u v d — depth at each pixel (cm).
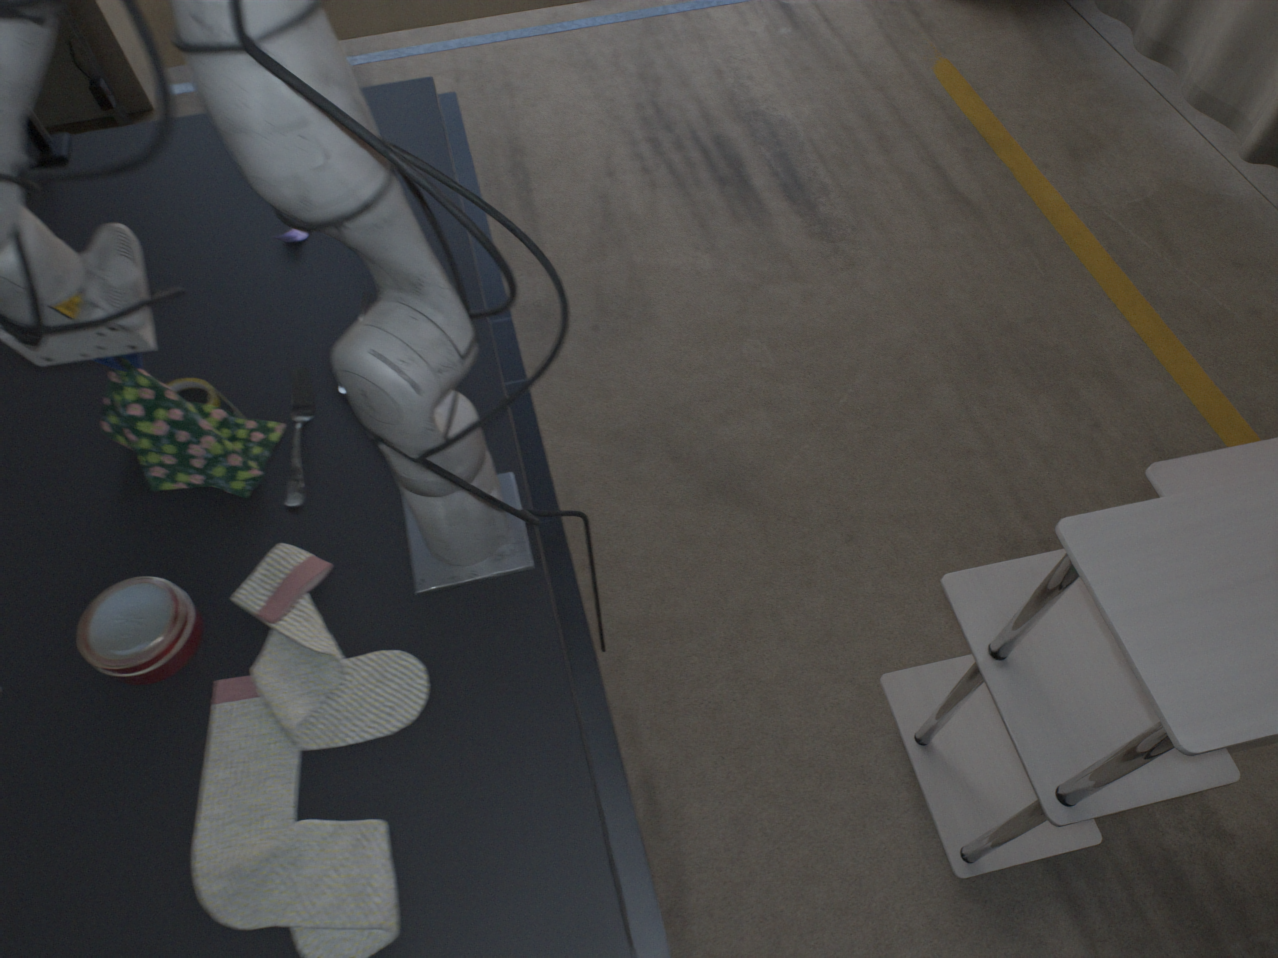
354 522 97.6
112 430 98.9
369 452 102.8
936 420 218.1
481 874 77.4
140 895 76.8
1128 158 273.1
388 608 91.7
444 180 63.1
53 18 48.6
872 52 307.0
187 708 86.1
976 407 220.1
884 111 288.2
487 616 91.1
